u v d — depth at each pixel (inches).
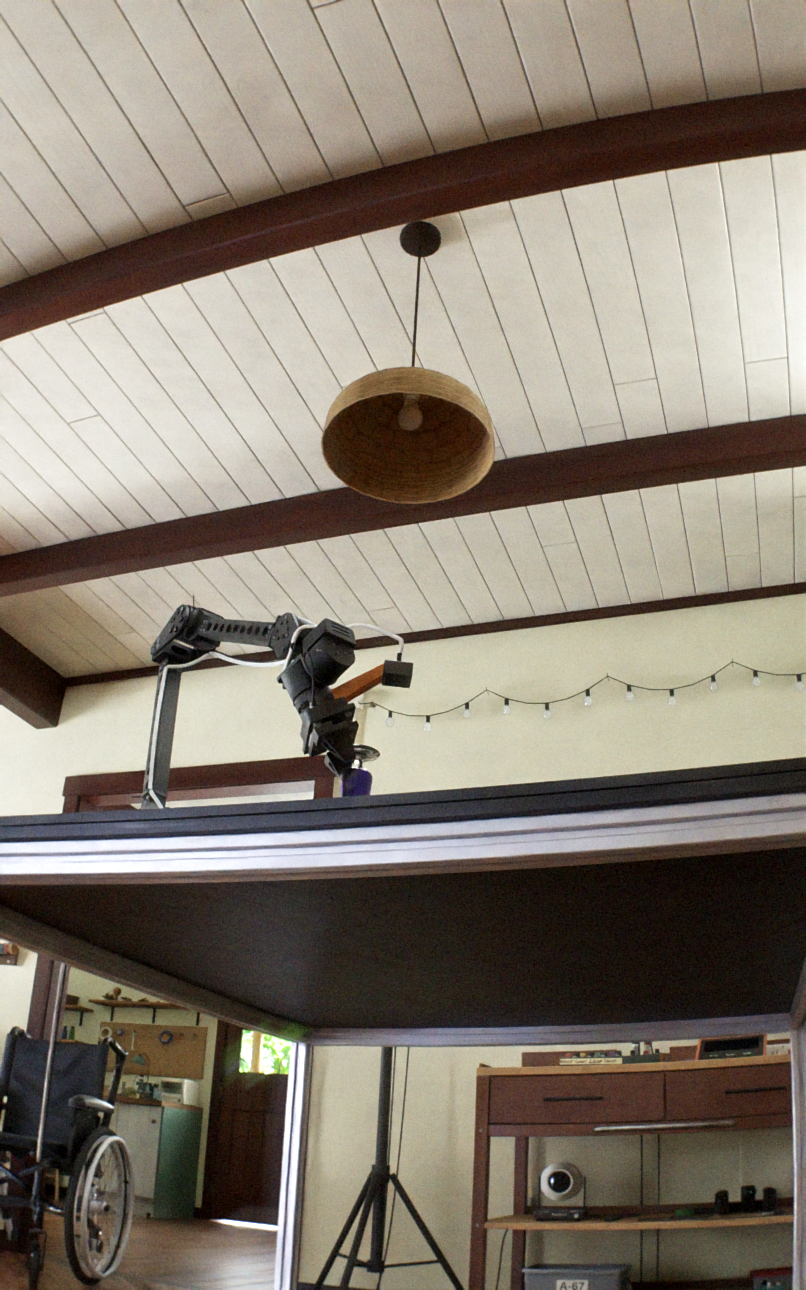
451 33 78.98
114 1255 129.84
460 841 37.20
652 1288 109.81
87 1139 125.53
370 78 83.49
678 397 119.15
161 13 77.11
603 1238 118.17
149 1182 263.04
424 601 163.96
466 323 110.67
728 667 151.42
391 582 159.34
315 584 160.78
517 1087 108.58
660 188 92.49
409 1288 122.28
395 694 168.65
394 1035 89.65
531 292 106.05
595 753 152.09
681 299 105.28
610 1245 117.41
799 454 117.97
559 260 101.81
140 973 67.90
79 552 149.91
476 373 117.72
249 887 47.18
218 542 141.12
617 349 112.81
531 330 111.07
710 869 42.02
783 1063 101.24
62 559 150.50
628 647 158.71
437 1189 128.25
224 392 122.17
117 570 148.28
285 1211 84.07
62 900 52.44
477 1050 136.28
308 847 39.01
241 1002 80.40
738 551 147.12
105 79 83.15
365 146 90.30
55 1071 140.18
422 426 91.91
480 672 165.37
